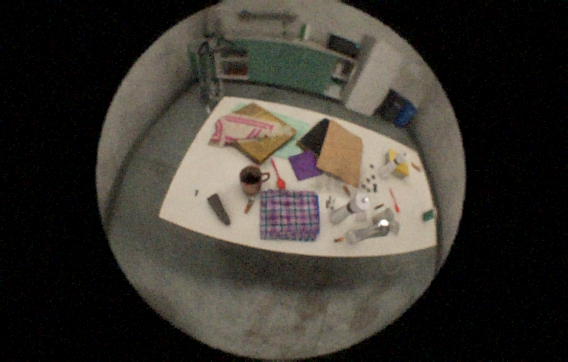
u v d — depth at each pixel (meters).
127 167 1.187
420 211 0.626
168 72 1.396
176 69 1.535
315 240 0.489
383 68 1.414
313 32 1.610
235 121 0.669
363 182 0.655
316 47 1.495
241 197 0.540
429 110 1.769
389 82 1.572
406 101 1.993
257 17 1.416
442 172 1.514
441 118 1.433
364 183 0.653
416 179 0.749
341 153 0.682
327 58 1.615
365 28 1.221
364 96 1.956
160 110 1.596
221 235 0.462
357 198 0.395
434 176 1.728
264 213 0.512
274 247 0.470
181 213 0.469
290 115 0.810
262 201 0.534
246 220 0.502
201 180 0.547
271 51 1.620
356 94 1.971
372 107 2.086
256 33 1.717
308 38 1.724
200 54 0.851
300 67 1.832
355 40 1.532
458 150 1.041
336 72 1.899
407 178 0.732
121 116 0.861
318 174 0.632
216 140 0.642
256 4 1.135
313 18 1.349
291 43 1.489
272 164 0.625
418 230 0.562
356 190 0.627
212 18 1.299
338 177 0.646
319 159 0.642
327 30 1.515
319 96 2.297
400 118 2.269
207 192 0.528
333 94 2.238
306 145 0.670
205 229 0.461
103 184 0.729
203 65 1.842
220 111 0.758
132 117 1.075
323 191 0.600
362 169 0.694
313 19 1.369
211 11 1.115
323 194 0.594
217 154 0.616
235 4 1.075
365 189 0.637
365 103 2.064
